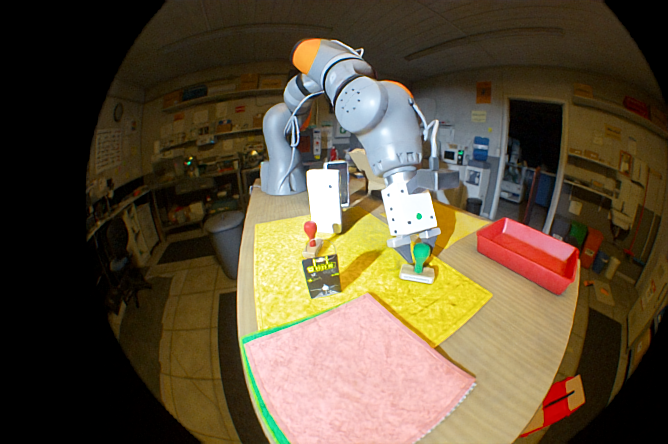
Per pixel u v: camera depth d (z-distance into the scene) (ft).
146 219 3.274
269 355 0.483
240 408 1.006
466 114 9.739
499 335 0.647
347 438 0.230
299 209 2.101
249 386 0.333
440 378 0.472
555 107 9.592
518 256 1.040
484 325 0.725
